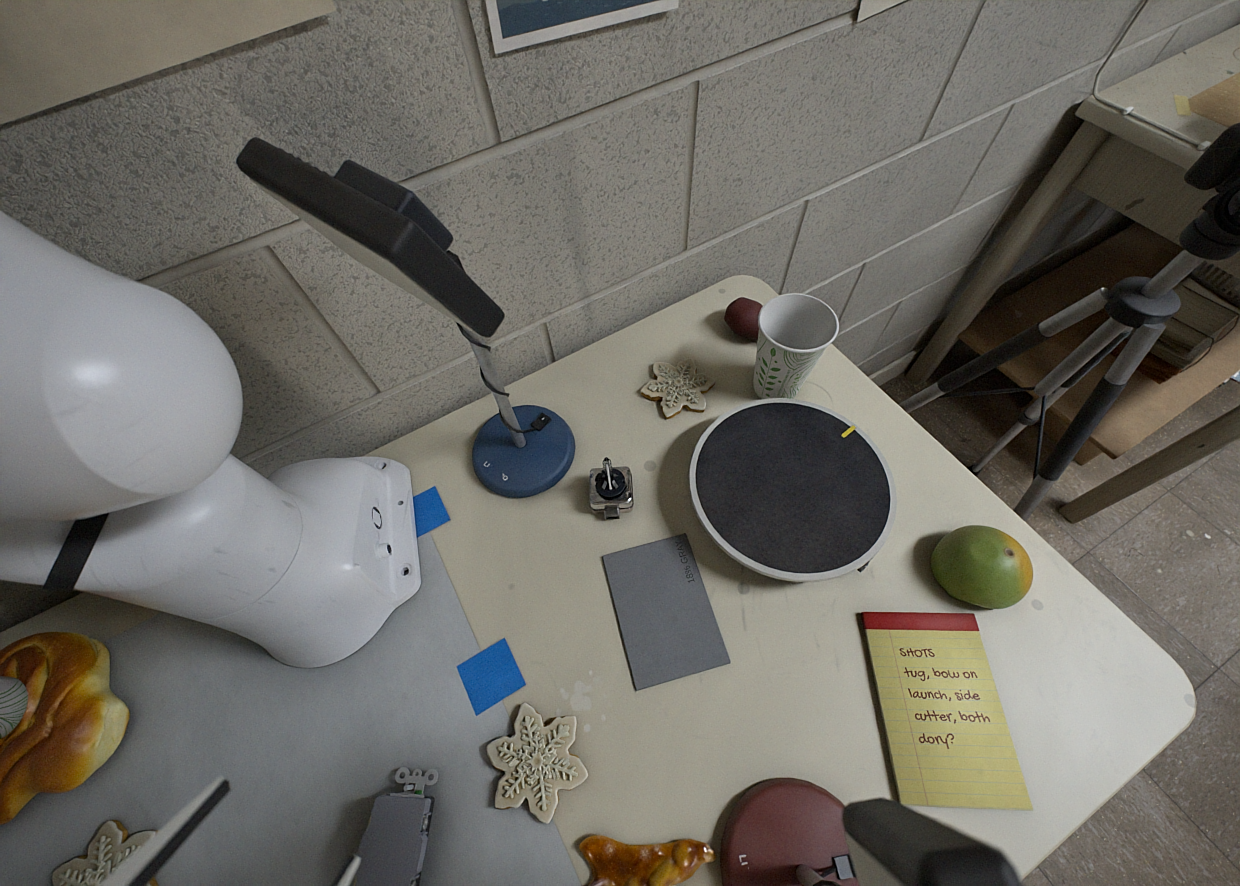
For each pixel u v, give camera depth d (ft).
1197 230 1.784
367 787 1.437
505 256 1.703
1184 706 1.426
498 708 1.516
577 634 1.611
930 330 4.603
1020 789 1.337
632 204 1.814
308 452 1.898
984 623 1.560
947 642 1.519
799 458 1.714
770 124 1.868
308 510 1.400
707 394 2.029
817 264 2.762
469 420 2.032
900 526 1.723
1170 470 3.381
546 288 1.899
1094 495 3.904
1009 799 1.328
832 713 1.465
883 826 0.495
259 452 1.794
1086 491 4.313
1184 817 3.230
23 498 0.661
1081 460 4.397
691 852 1.306
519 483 1.821
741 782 1.397
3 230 0.649
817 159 2.138
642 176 1.747
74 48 0.905
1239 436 2.989
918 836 0.435
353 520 1.546
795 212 2.327
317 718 1.531
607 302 2.128
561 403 2.047
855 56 1.836
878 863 0.479
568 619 1.635
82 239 1.114
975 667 1.483
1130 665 1.483
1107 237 5.327
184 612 1.158
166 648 1.657
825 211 2.441
